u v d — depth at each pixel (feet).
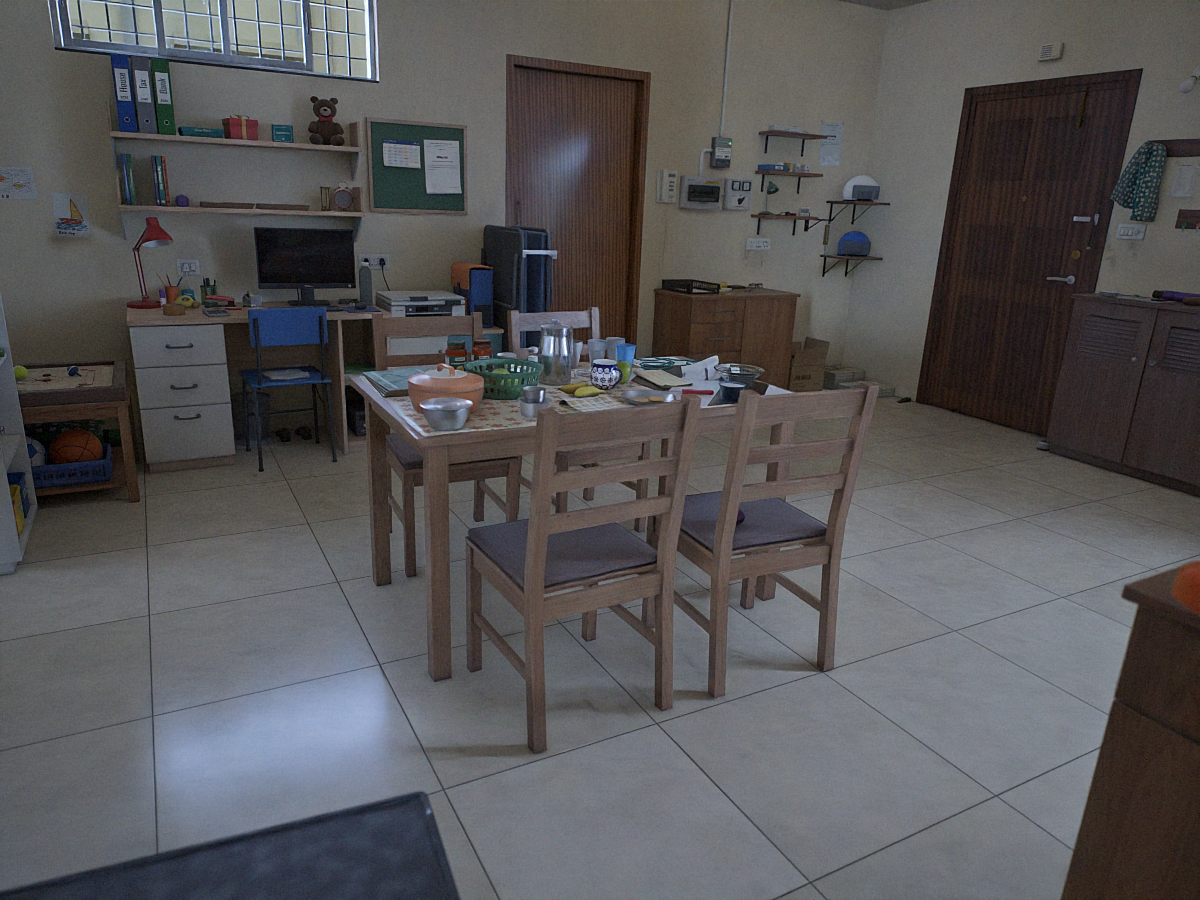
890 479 14.130
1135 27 14.833
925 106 18.905
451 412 6.967
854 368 21.492
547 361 8.889
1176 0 14.216
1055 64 16.174
